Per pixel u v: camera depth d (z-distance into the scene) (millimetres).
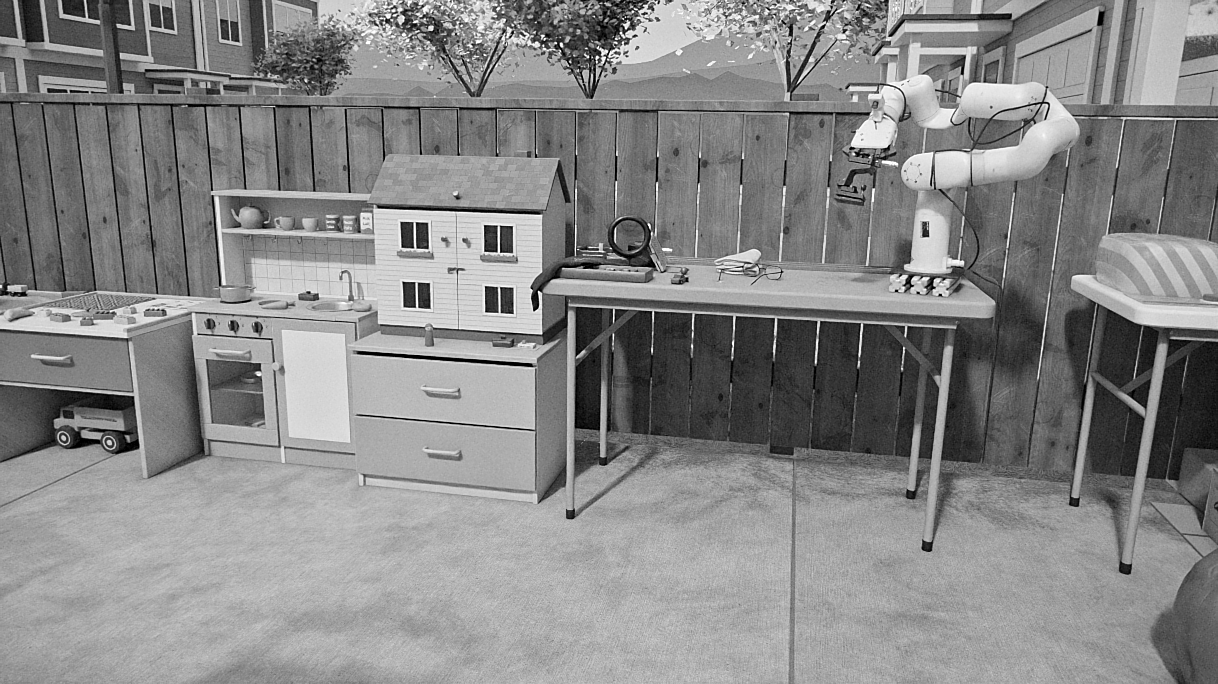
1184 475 2878
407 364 2692
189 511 2624
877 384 3054
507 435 2676
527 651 1942
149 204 3490
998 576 2325
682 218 3067
